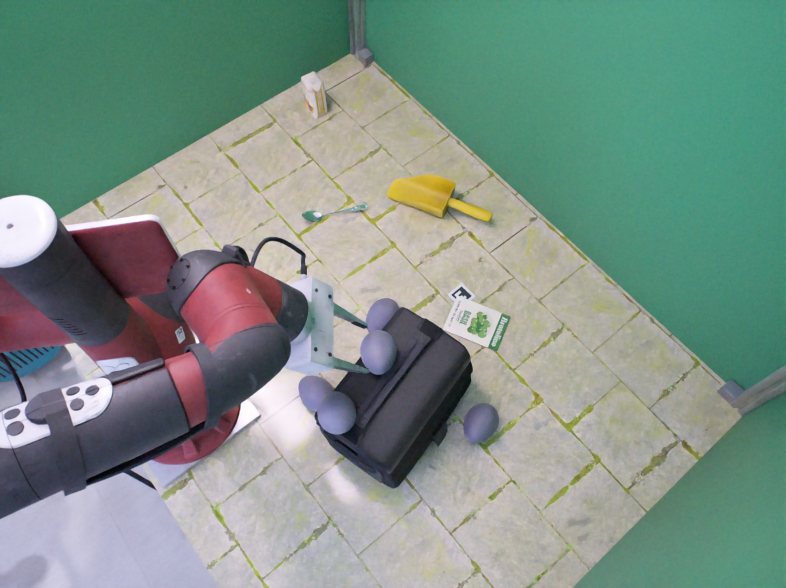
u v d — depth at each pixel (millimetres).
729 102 872
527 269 1335
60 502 1786
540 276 1327
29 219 642
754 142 877
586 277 1327
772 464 740
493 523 1107
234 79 1419
